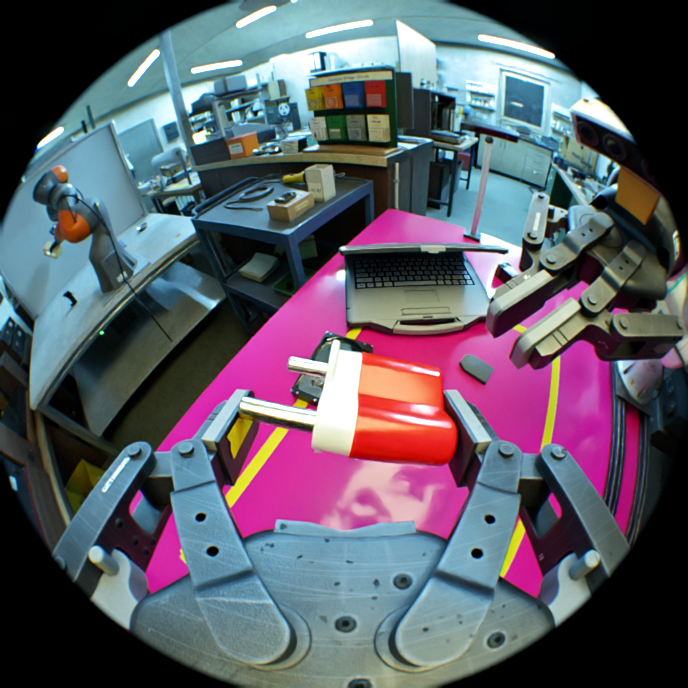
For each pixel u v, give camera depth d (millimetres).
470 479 71
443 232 781
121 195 1307
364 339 540
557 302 553
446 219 2315
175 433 441
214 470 70
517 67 1778
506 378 447
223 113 2905
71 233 587
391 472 375
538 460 59
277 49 2632
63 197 529
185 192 1558
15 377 588
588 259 87
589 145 61
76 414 1235
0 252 516
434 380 104
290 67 2136
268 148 1069
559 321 80
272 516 344
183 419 459
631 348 69
